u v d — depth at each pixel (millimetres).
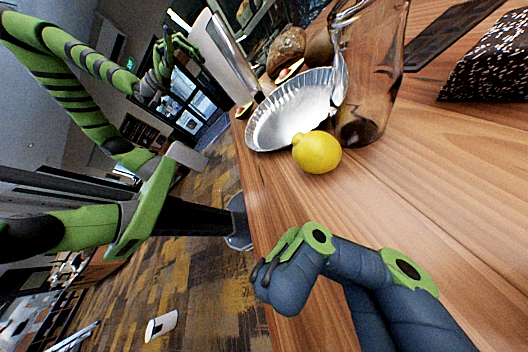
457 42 154
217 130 3706
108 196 499
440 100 141
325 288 133
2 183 2540
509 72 98
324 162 150
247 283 1064
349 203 153
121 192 532
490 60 99
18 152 2458
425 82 157
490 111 114
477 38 143
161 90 362
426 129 137
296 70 340
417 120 146
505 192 93
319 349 117
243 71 330
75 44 312
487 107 116
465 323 82
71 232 320
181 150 2514
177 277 1748
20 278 5148
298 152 162
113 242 399
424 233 109
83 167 4366
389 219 126
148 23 2390
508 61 94
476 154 109
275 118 345
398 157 142
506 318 75
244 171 330
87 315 4060
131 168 577
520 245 82
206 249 1611
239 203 1219
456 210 103
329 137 147
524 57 89
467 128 119
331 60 302
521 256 80
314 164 155
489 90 111
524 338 70
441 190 113
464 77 115
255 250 207
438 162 121
